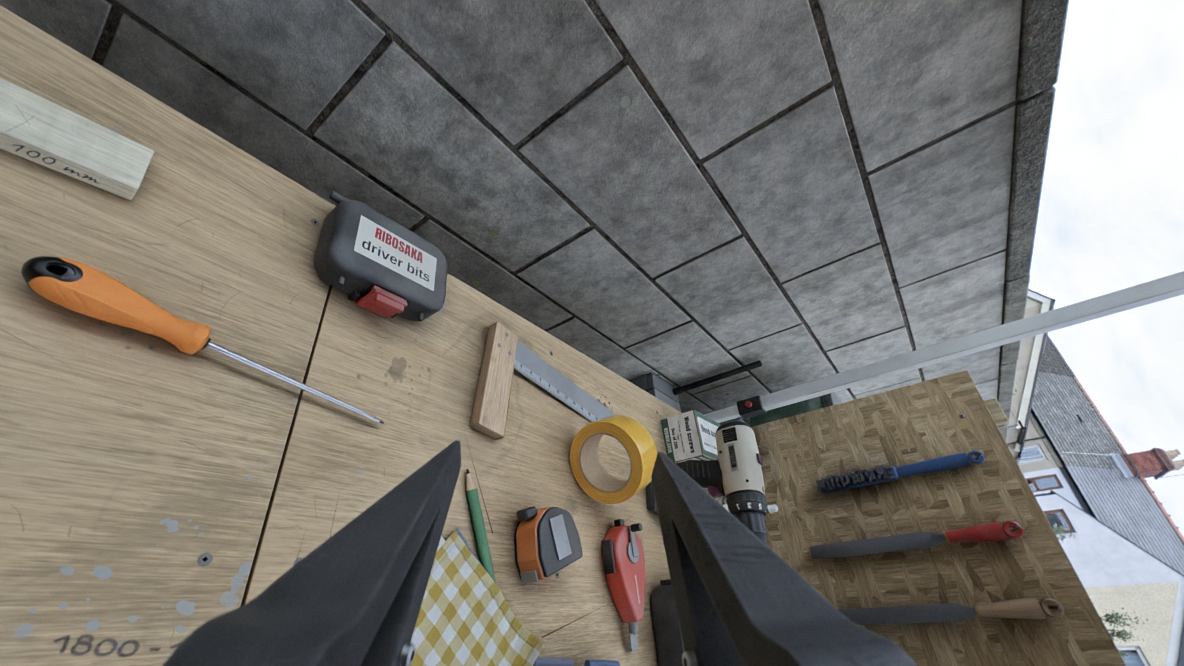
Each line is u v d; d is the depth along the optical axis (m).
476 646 0.435
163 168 0.368
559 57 0.639
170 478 0.305
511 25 0.602
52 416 0.273
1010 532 0.741
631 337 1.291
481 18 0.593
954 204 0.919
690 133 0.752
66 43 0.592
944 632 0.766
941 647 0.761
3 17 0.320
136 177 0.335
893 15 0.616
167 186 0.365
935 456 0.860
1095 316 0.831
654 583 0.716
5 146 0.294
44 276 0.274
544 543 0.502
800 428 1.024
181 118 0.393
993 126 0.770
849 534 0.896
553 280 1.056
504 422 0.553
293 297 0.416
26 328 0.277
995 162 0.834
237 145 0.728
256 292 0.391
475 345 0.583
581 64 0.649
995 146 0.805
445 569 0.436
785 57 0.656
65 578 0.256
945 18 0.623
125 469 0.290
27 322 0.278
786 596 0.090
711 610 0.110
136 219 0.341
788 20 0.614
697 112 0.721
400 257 0.478
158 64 0.620
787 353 1.423
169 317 0.318
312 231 0.455
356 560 0.088
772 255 1.022
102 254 0.318
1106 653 0.658
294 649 0.065
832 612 0.087
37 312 0.283
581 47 0.630
